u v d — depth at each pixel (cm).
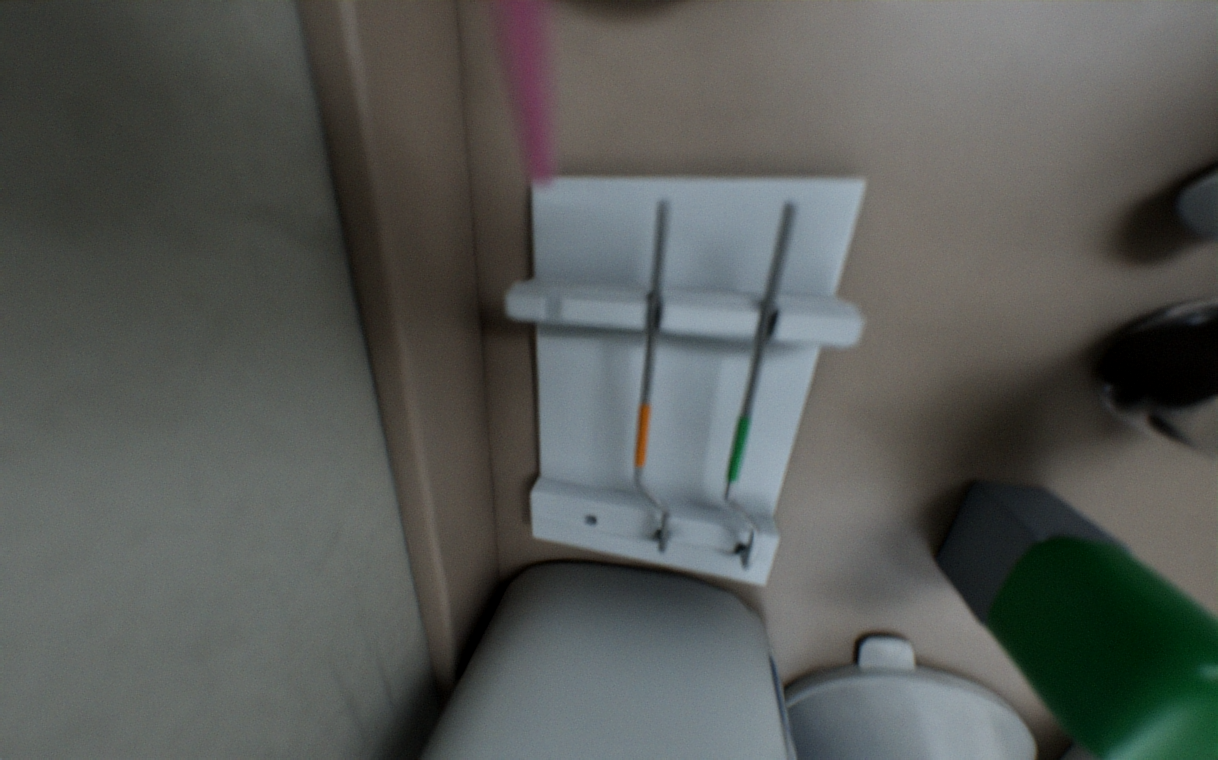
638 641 15.6
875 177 11.4
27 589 6.2
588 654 15.3
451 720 14.5
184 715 8.6
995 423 13.2
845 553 16.5
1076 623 10.0
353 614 13.4
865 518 15.7
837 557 16.7
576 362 15.1
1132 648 8.9
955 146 10.7
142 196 6.9
